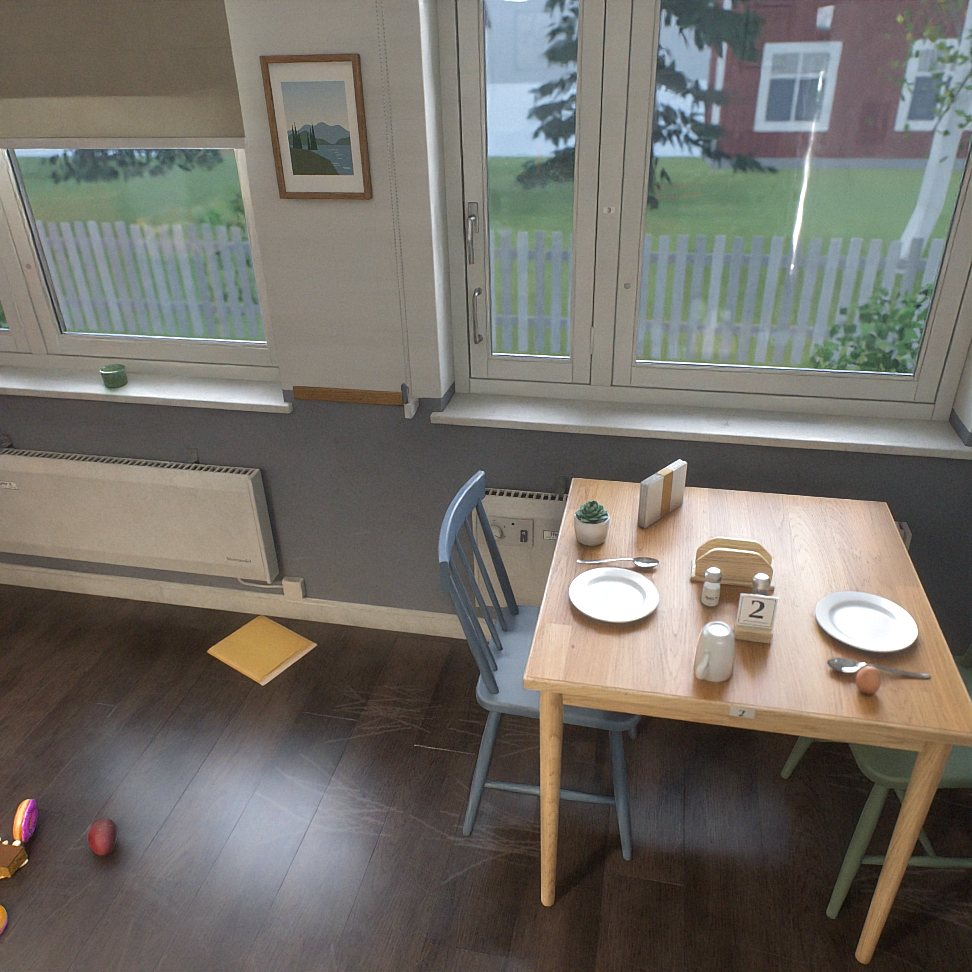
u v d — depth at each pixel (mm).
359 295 2229
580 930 1849
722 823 2087
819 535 1914
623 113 2009
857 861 1780
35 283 2609
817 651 1561
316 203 2127
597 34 1941
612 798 1949
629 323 2268
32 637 2814
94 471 2624
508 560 2443
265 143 2078
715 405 2329
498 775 2240
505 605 2541
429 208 2073
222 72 1974
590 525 1860
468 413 2337
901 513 2210
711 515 2005
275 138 2045
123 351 2666
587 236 2176
